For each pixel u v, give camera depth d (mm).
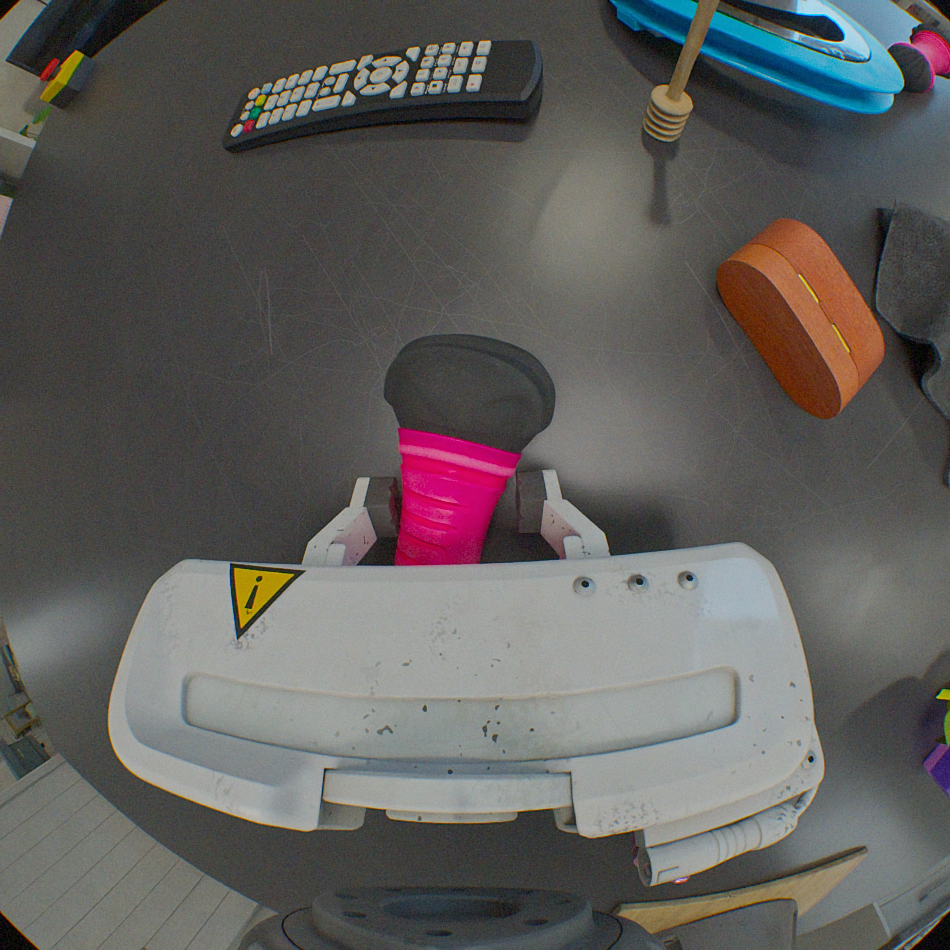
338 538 130
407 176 169
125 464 219
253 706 81
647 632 91
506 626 95
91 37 280
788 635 83
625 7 116
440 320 175
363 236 176
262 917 642
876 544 148
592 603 98
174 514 213
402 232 173
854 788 157
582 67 146
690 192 149
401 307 177
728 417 159
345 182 174
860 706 155
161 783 54
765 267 113
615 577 103
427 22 154
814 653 159
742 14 84
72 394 228
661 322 159
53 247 227
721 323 154
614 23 137
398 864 224
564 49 146
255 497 200
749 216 145
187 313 198
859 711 155
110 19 284
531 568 108
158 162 194
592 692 83
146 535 221
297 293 184
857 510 149
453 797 56
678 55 134
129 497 221
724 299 149
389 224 173
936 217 102
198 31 178
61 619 271
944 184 101
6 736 1542
